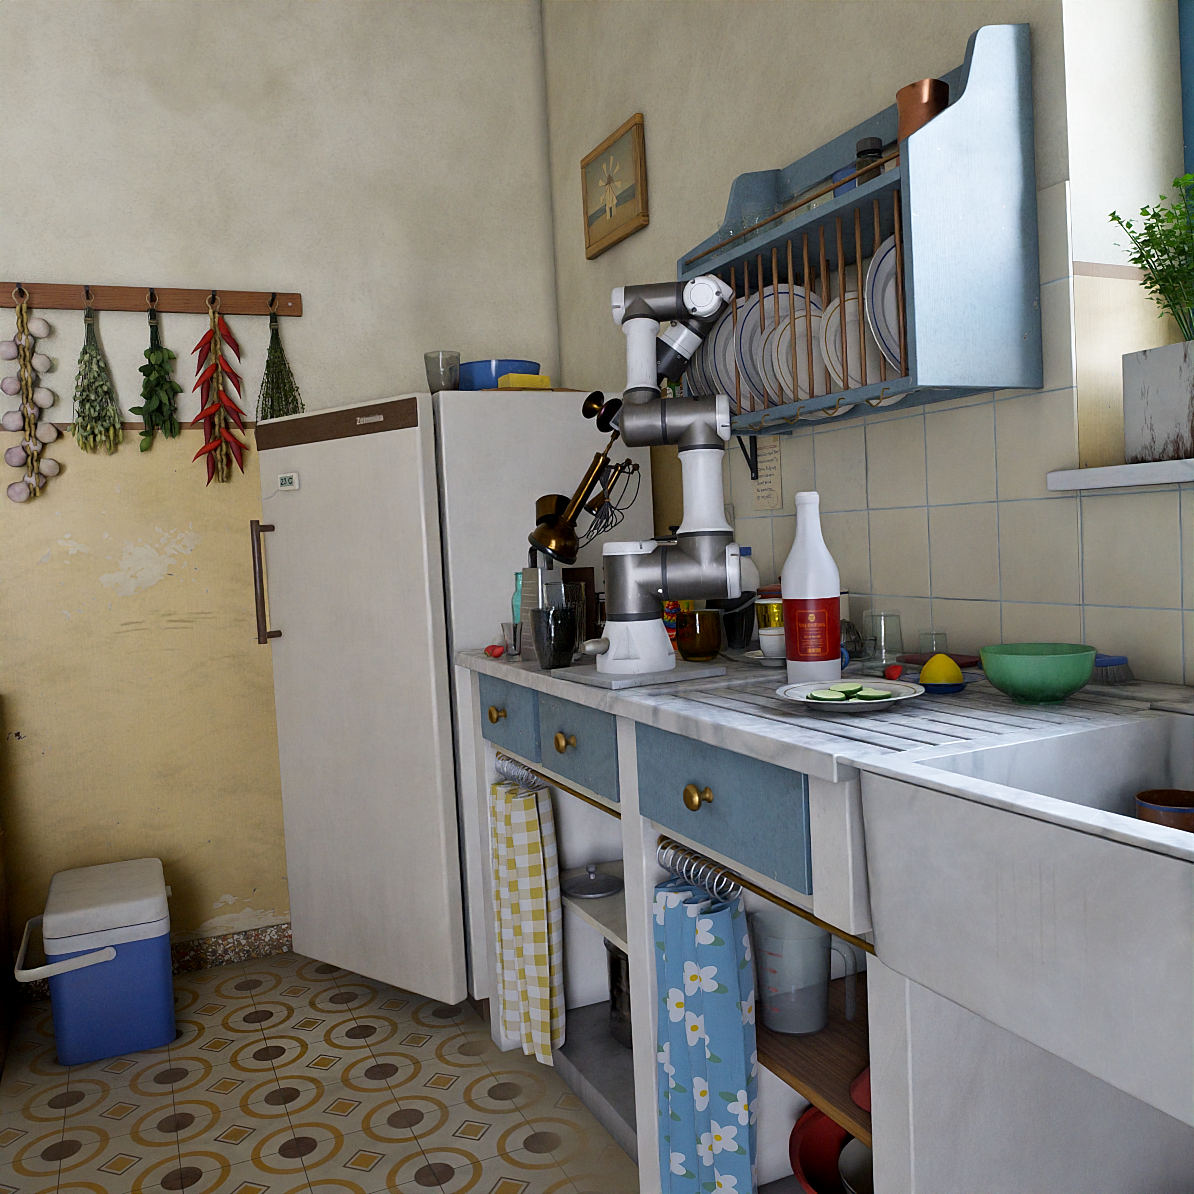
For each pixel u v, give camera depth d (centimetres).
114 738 265.8
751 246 174.3
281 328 280.0
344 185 285.8
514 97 305.1
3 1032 228.8
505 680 202.3
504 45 303.4
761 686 157.3
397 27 290.5
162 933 231.6
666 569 163.8
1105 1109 125.1
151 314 262.2
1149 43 150.6
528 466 234.3
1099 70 146.5
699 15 228.8
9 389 247.4
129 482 265.7
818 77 193.0
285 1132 195.5
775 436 212.2
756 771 122.7
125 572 265.9
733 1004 137.7
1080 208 145.5
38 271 255.9
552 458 236.6
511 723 200.8
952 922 91.2
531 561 205.1
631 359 170.0
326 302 284.7
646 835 153.3
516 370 258.0
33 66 254.0
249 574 278.3
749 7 211.4
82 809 263.1
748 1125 137.7
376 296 290.2
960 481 166.7
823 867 112.5
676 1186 147.4
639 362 169.2
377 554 233.3
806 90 196.6
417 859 232.5
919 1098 113.0
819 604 145.4
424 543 224.1
